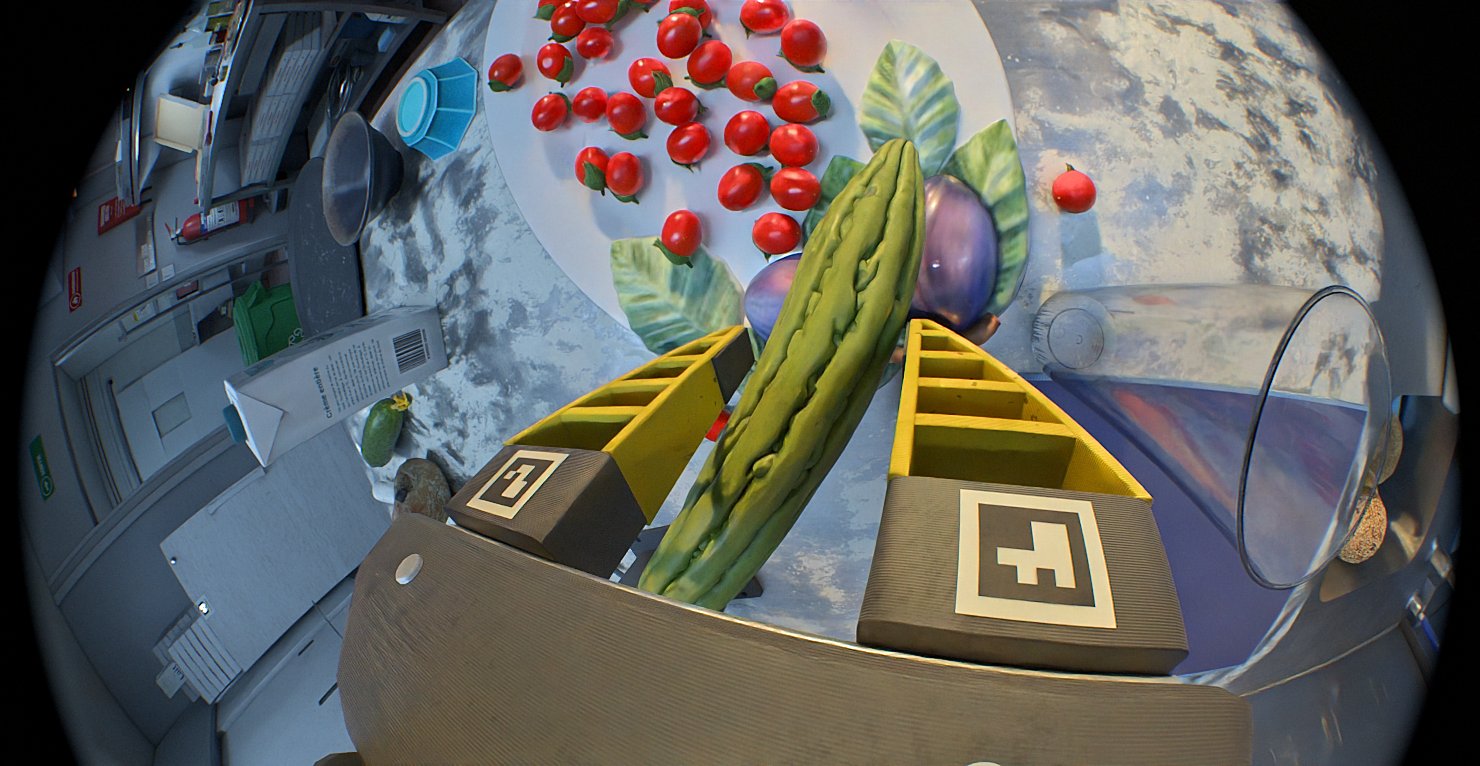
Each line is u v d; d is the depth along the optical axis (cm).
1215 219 9.0
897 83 11.6
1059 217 13.4
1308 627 12.8
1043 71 9.7
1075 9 6.7
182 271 60.4
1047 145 11.8
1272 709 14.9
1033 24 8.4
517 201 19.1
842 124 14.2
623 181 16.9
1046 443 5.4
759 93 13.1
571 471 7.3
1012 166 11.3
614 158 16.2
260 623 82.5
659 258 19.4
